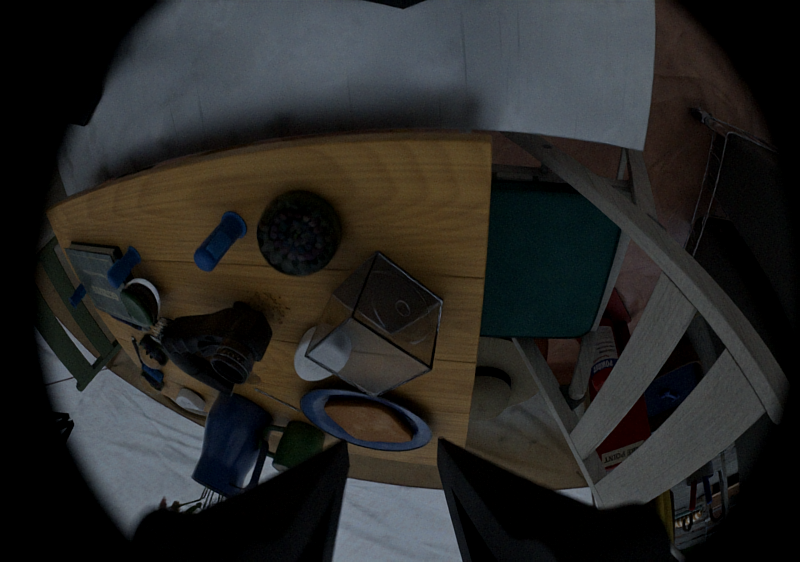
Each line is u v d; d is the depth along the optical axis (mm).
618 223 348
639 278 1093
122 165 377
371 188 262
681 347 1209
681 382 1340
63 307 1162
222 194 283
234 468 496
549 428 1271
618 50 221
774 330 425
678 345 1229
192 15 229
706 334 1208
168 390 700
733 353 205
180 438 1051
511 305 615
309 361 389
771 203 400
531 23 226
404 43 259
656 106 699
